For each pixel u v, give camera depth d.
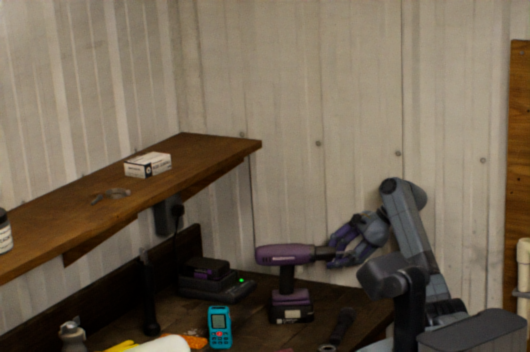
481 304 3.291
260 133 3.357
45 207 2.804
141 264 3.028
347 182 3.310
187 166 3.081
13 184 2.795
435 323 2.784
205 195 3.497
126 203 2.818
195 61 3.328
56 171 2.959
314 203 3.382
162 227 3.345
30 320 2.906
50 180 2.940
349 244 3.389
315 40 3.176
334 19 3.128
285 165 3.370
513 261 3.154
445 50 3.038
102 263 3.185
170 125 3.371
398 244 3.006
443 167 3.170
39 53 2.834
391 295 2.283
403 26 3.041
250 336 3.101
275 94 3.288
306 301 3.144
